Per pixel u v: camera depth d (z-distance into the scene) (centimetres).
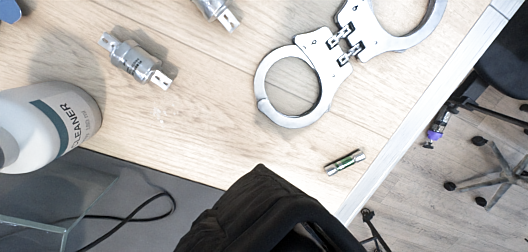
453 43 22.7
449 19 21.7
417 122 26.2
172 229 28.4
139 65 17.9
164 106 22.1
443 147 131.4
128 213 26.6
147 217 27.2
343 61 21.4
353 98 24.0
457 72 24.1
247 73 21.7
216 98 22.4
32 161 15.8
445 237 166.4
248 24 20.0
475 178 144.7
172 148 24.1
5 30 18.2
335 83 22.1
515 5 21.9
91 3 18.1
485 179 146.1
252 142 24.9
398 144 27.1
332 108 24.2
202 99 22.3
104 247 28.4
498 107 124.1
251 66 21.5
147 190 25.6
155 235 28.5
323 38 20.2
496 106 123.7
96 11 18.3
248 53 21.0
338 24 20.1
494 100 122.0
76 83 20.4
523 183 122.2
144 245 29.0
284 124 23.3
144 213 26.9
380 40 20.8
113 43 18.0
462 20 21.9
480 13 21.8
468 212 157.7
